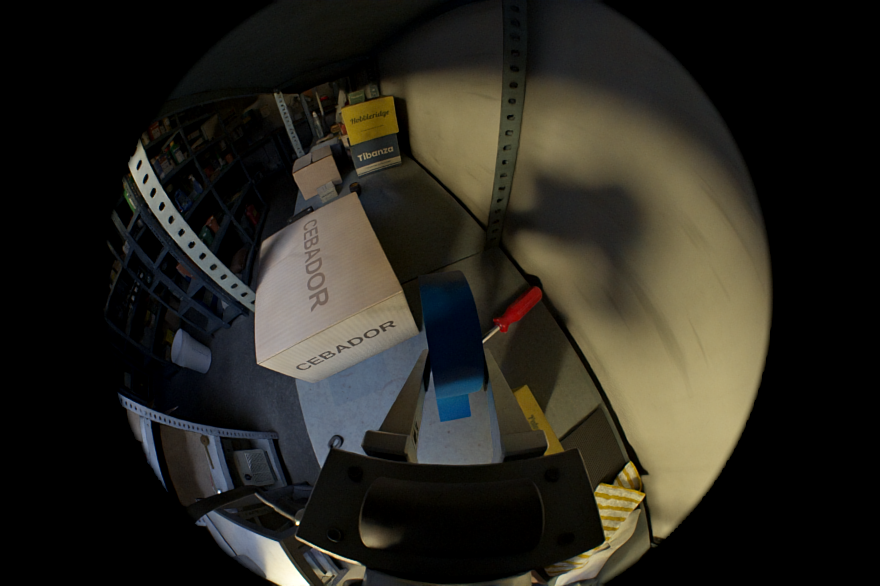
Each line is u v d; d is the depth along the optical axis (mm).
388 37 294
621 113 95
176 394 720
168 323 900
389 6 95
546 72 134
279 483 534
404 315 279
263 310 229
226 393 854
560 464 55
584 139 161
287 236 307
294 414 842
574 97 132
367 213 539
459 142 417
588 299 275
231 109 1198
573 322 327
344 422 276
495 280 398
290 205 1939
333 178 633
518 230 386
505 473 57
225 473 273
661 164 88
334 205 337
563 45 81
